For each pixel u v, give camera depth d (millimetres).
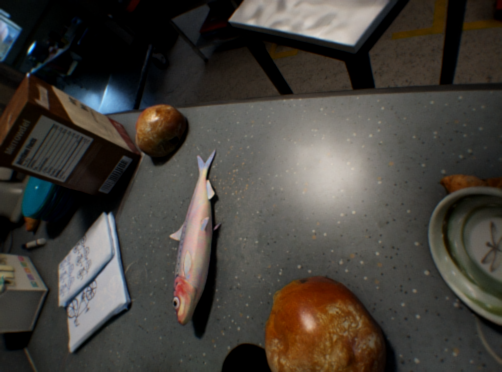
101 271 436
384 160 248
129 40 2904
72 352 407
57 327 472
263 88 1683
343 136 280
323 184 275
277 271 271
